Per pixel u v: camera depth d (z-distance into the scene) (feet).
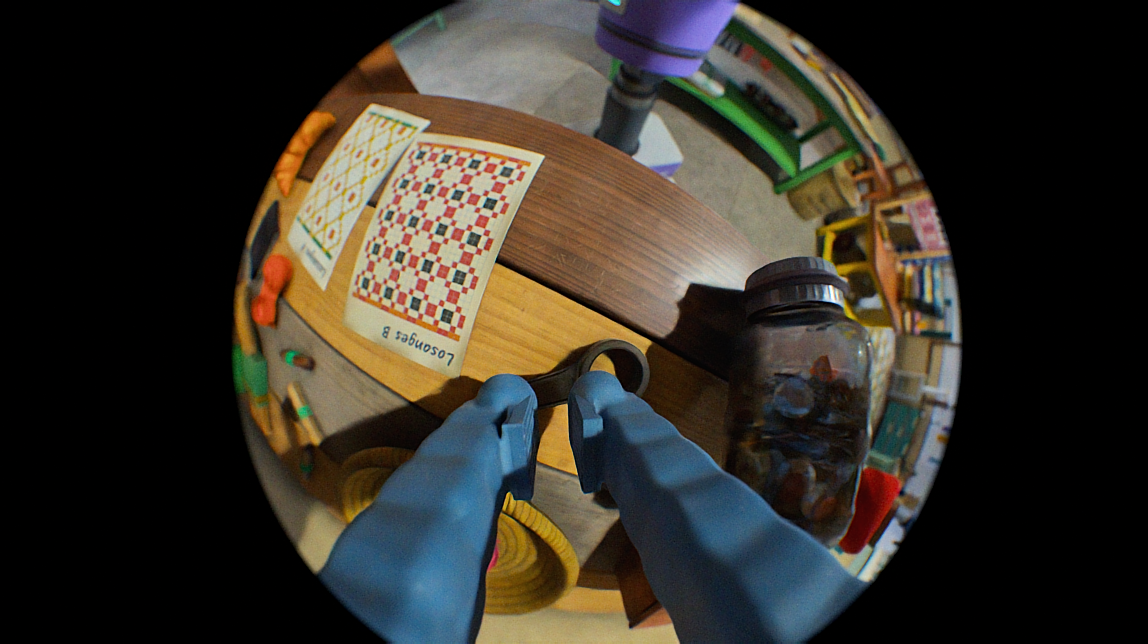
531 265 0.504
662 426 0.235
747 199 3.334
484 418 0.242
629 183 0.519
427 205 0.438
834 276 0.302
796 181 2.821
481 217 0.468
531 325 0.519
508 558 0.547
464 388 0.506
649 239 0.542
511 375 0.311
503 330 0.509
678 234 0.553
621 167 0.511
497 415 0.255
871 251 2.236
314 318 0.394
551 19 2.147
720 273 0.585
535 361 0.528
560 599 0.453
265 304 0.263
